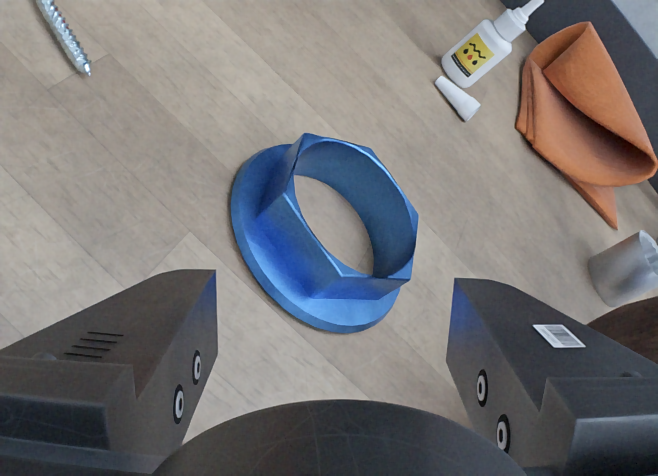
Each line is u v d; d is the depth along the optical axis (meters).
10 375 0.081
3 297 0.176
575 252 0.442
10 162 0.198
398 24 0.434
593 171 0.491
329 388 0.240
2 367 0.083
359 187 0.293
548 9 0.610
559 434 0.080
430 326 0.296
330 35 0.366
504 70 0.526
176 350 0.116
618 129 0.493
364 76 0.367
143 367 0.101
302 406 0.061
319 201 0.288
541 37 0.633
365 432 0.056
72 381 0.081
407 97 0.388
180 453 0.062
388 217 0.288
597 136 0.551
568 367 0.105
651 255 0.435
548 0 0.604
